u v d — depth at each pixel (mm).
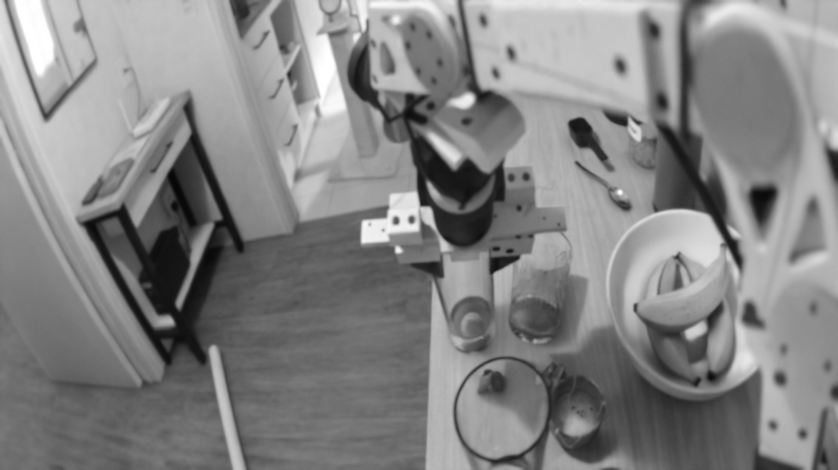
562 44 184
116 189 1508
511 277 676
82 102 1571
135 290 1888
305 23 2968
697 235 556
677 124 147
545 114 923
